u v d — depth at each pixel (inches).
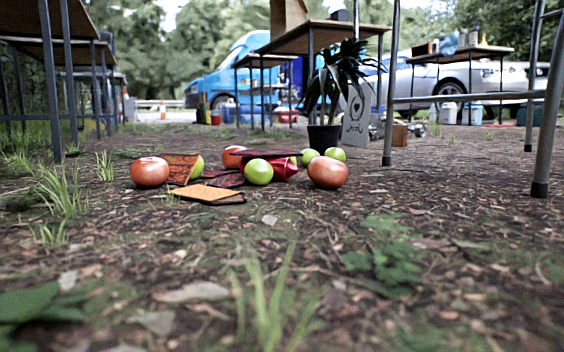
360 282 13.03
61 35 94.04
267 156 32.18
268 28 1746.46
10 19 78.97
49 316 10.54
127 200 26.55
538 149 24.95
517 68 204.41
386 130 40.81
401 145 63.02
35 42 101.80
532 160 43.28
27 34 91.22
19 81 103.11
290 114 149.24
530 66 50.57
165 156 34.83
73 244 17.49
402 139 62.73
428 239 17.22
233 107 228.70
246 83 390.03
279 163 32.04
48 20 47.29
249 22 1728.92
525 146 52.55
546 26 331.29
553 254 15.10
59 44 105.41
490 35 360.64
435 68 240.44
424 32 627.03
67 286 13.17
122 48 1306.71
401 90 271.78
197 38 1529.83
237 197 26.43
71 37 94.97
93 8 1220.79
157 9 1427.05
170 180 32.24
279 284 9.71
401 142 62.96
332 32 98.85
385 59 299.12
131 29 1297.93
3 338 7.71
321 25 90.69
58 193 27.56
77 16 76.79
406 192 27.47
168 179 32.45
